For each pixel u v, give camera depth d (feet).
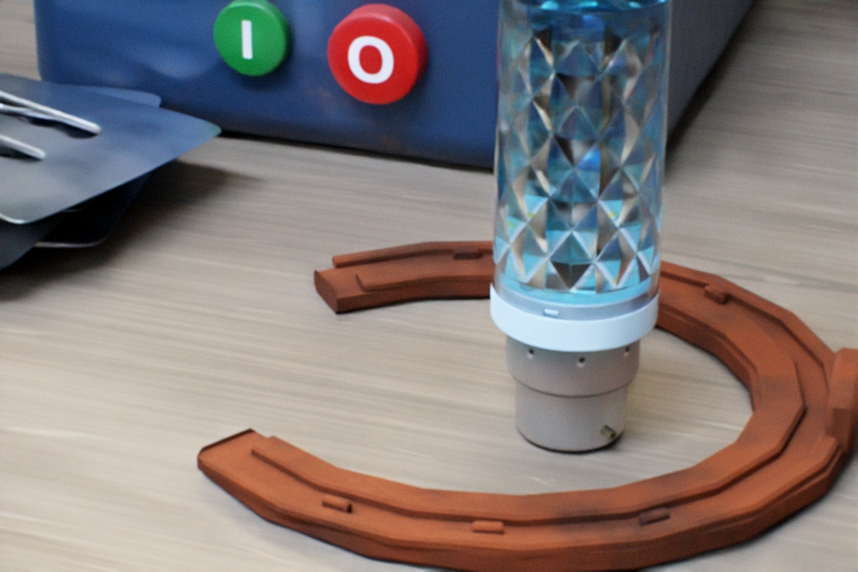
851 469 1.436
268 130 1.889
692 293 1.599
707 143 1.913
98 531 1.367
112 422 1.486
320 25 1.822
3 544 1.352
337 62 1.805
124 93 1.869
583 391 1.417
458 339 1.593
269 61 1.837
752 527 1.348
